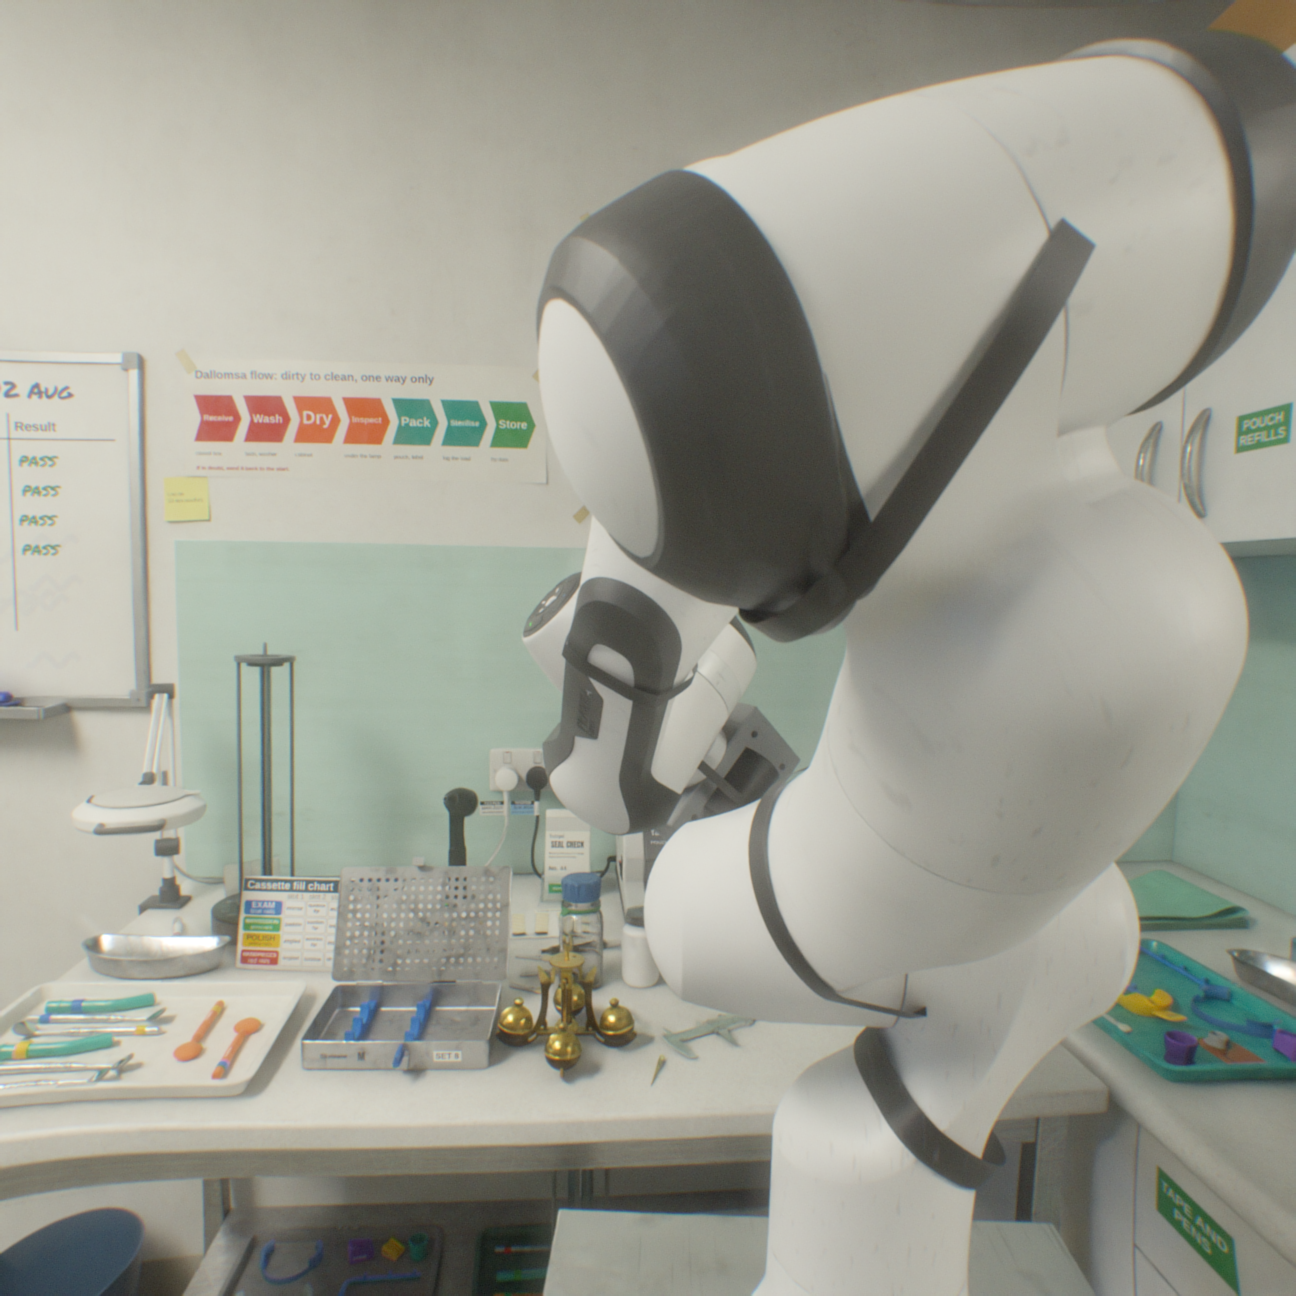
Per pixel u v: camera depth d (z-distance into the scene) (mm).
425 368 1495
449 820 1422
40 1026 988
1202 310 220
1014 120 196
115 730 1502
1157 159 201
